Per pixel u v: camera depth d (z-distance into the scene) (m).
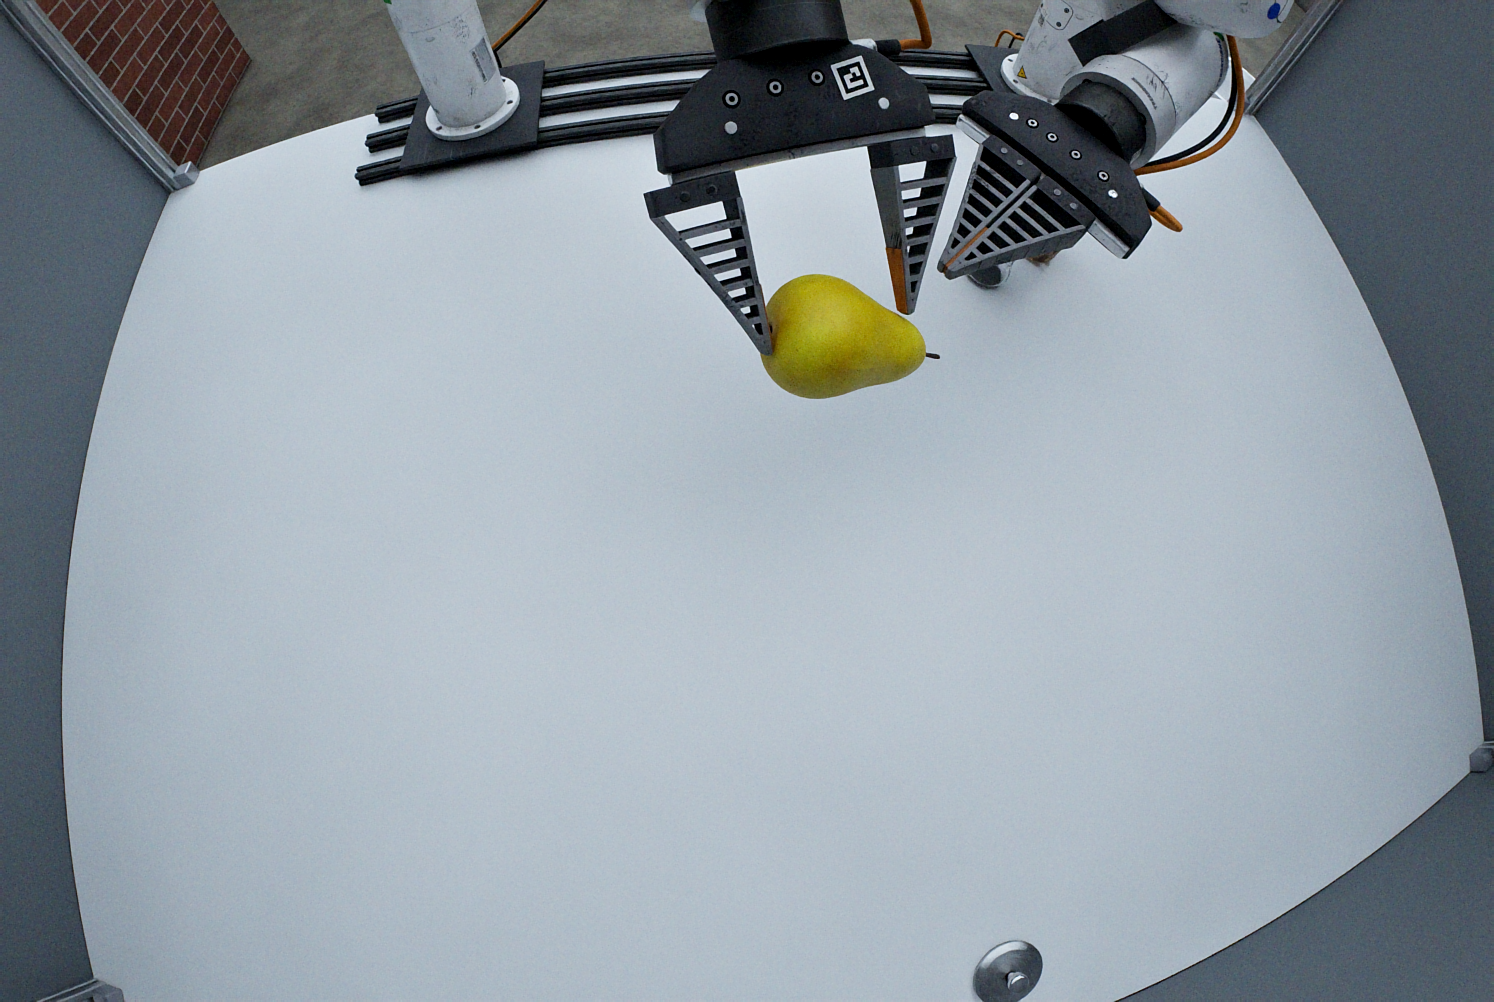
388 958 0.388
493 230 0.619
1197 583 0.501
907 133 0.263
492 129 0.637
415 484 0.527
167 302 0.602
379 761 0.447
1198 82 0.275
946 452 0.541
